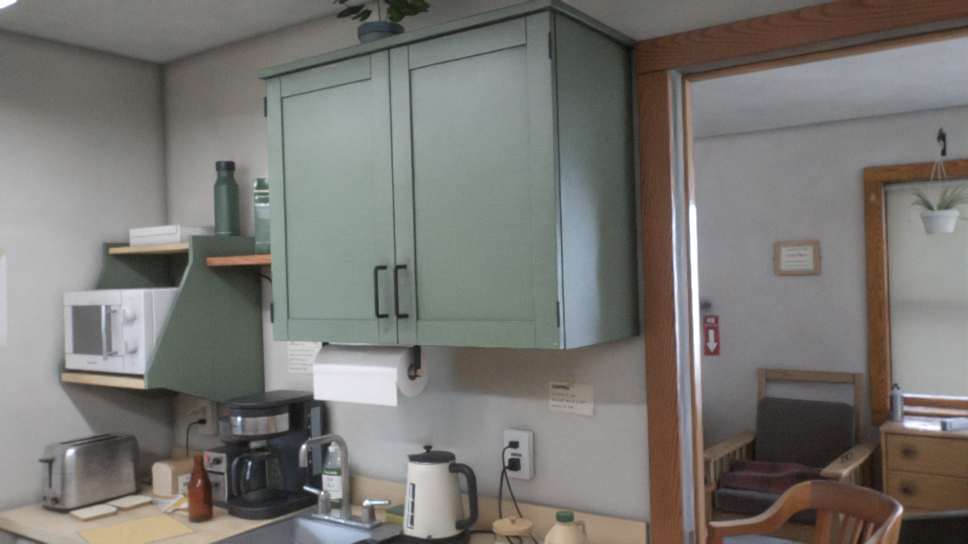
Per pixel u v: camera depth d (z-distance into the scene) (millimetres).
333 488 2354
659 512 1852
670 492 1836
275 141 2037
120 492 2523
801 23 1655
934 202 4343
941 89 3786
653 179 1846
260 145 2640
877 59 3187
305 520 2253
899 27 1556
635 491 1903
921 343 4390
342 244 1918
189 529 2202
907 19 1544
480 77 1682
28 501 2514
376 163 1843
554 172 1580
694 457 1867
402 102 1796
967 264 4261
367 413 2389
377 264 1847
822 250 4596
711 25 1781
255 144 2654
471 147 1698
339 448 2458
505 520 1884
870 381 4449
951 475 3884
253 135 2659
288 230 2024
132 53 2786
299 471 2407
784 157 4706
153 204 2895
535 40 1598
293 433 2419
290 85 2002
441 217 1747
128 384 2358
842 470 3802
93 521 2310
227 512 2359
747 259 4839
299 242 2002
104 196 2744
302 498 2368
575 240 1638
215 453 2420
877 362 4426
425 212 1772
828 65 3259
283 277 2028
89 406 2682
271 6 2352
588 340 1674
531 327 1615
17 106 2517
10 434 2475
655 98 1840
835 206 4553
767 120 4457
